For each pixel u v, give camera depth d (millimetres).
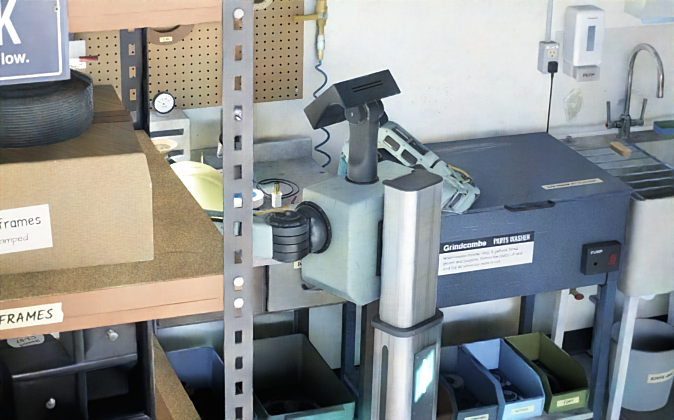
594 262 4131
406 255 3202
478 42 4527
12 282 1734
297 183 4197
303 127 4418
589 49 4569
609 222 4140
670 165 4823
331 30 4331
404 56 4452
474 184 3819
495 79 4600
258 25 4207
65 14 1577
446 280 4008
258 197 4012
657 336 4870
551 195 4060
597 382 4368
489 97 4617
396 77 4469
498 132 4678
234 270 1777
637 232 4289
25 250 1749
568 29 4579
